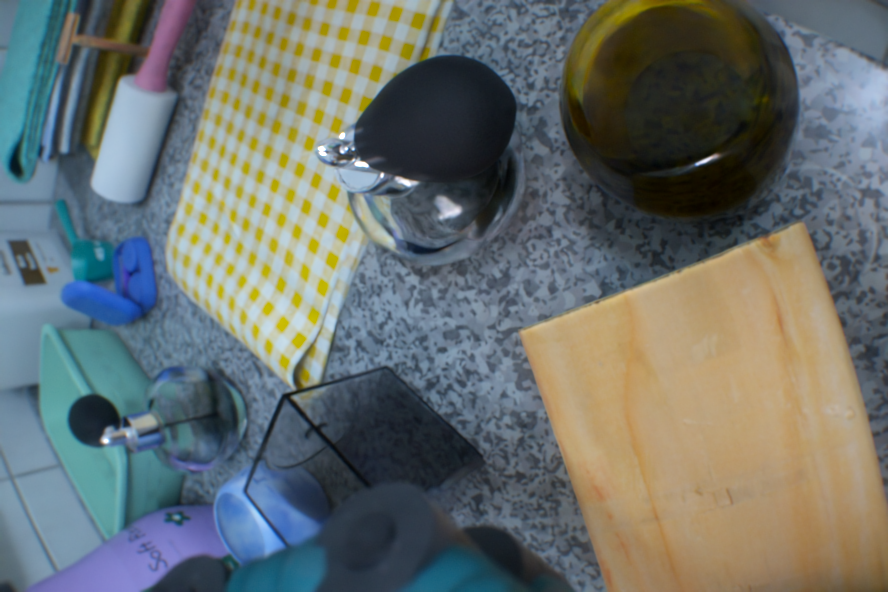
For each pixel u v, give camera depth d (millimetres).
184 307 428
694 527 135
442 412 290
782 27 180
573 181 239
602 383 148
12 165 444
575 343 152
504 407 269
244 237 366
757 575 125
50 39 378
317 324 327
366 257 310
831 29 797
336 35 306
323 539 50
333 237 316
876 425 173
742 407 128
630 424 144
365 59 294
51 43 382
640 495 144
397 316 301
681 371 136
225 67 371
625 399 145
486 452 277
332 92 311
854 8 764
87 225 547
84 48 411
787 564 121
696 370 134
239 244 370
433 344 289
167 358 454
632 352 143
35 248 552
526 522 266
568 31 232
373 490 53
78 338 469
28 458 492
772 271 121
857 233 174
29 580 376
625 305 143
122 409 418
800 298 118
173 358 447
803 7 820
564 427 155
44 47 379
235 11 363
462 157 150
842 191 176
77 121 458
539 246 251
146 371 482
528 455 263
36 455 502
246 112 358
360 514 51
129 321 445
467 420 281
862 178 171
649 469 142
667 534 140
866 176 170
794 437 120
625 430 145
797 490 120
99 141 489
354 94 300
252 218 360
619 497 147
